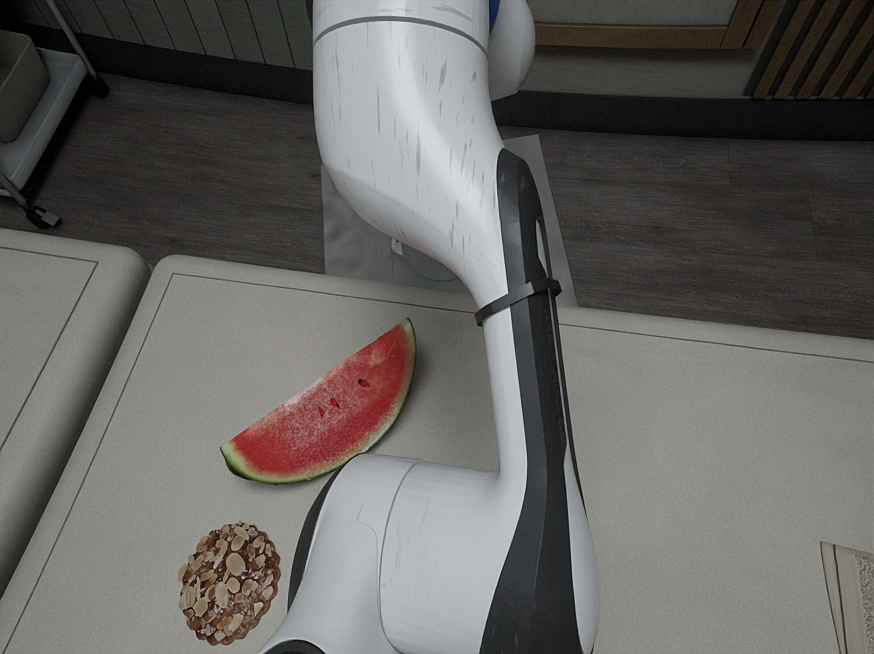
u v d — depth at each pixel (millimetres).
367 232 1080
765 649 601
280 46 1845
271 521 666
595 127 1878
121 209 1819
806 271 1640
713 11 1544
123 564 657
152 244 1761
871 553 633
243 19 1802
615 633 608
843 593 612
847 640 595
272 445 632
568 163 1844
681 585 625
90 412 786
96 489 695
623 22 1587
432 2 325
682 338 748
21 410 740
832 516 652
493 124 352
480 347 752
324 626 305
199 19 1833
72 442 763
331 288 803
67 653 626
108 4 1864
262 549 640
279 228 1775
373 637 326
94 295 811
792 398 709
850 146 1812
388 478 362
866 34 1583
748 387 717
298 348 761
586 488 669
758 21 1543
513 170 327
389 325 772
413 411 716
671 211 1747
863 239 1675
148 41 1930
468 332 763
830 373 723
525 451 319
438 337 761
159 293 810
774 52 1633
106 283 822
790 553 637
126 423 727
